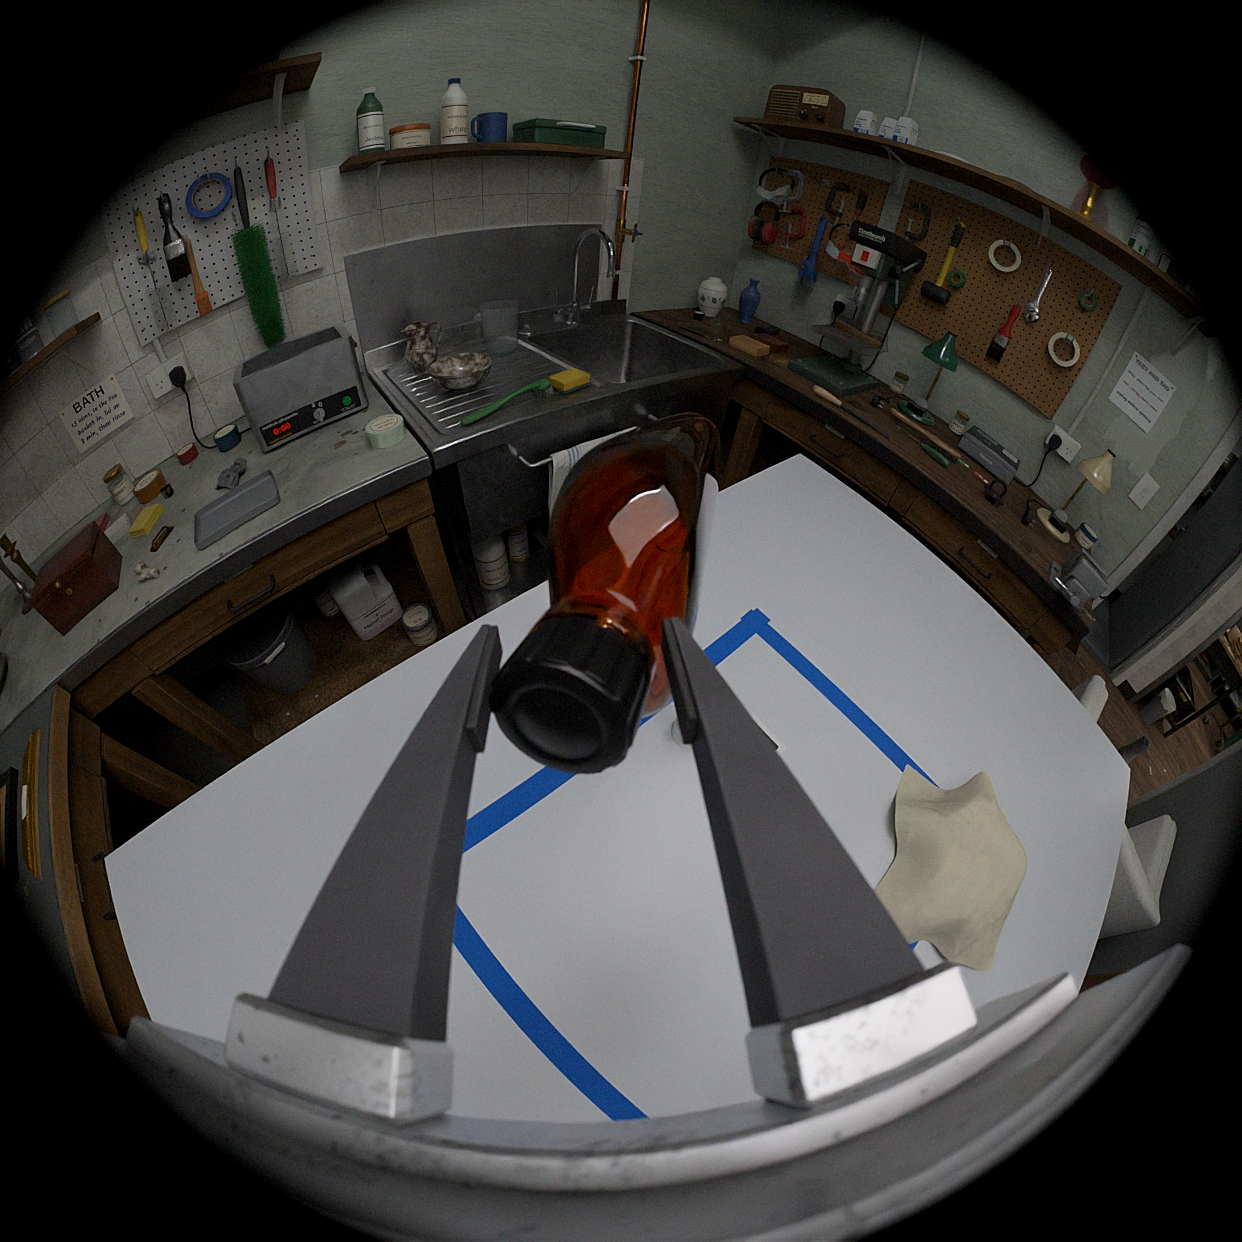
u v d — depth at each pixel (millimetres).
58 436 424
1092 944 314
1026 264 669
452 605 1155
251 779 431
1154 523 694
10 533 389
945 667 640
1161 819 649
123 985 213
